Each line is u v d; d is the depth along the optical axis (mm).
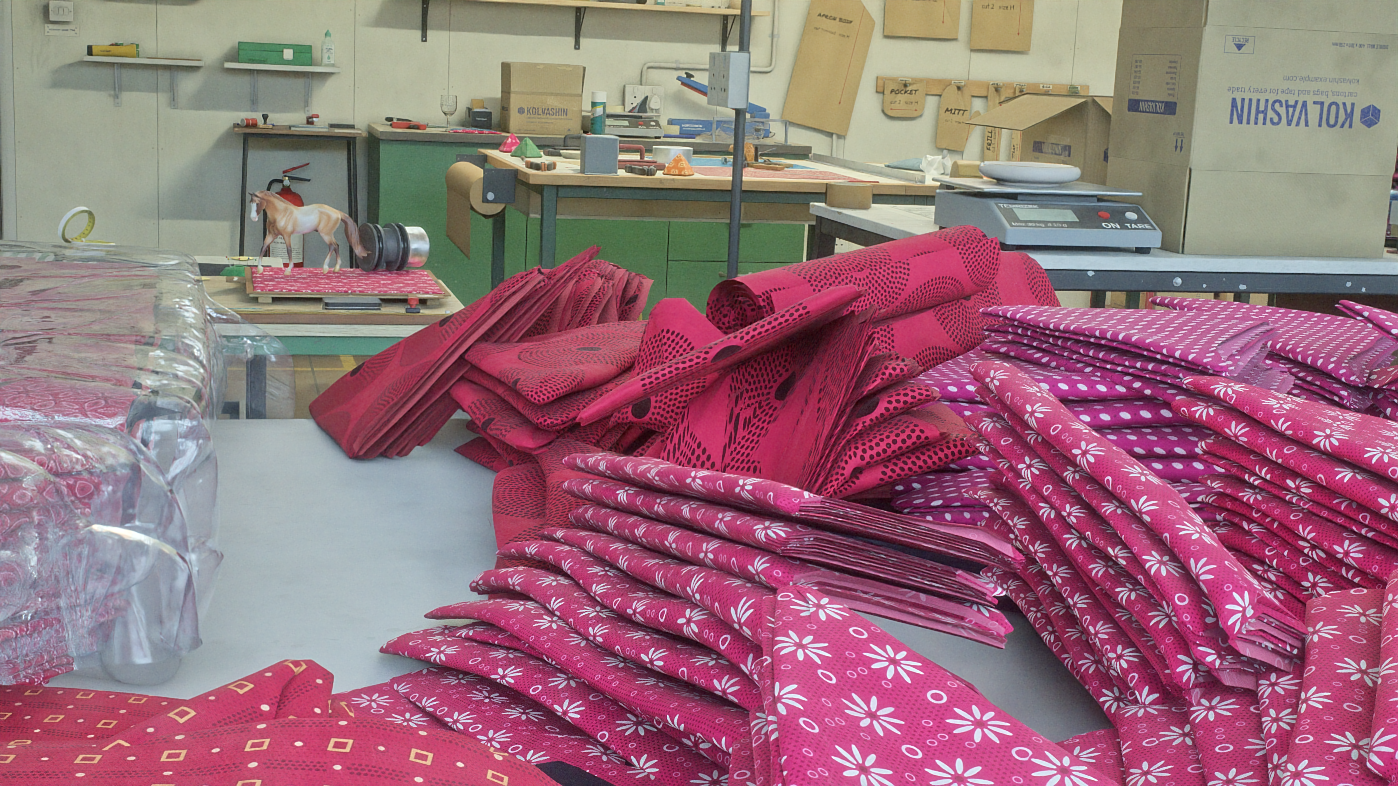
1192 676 770
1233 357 1191
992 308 1407
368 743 542
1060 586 930
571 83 7344
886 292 1412
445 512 1354
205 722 558
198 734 546
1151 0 3192
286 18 7475
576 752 837
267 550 1232
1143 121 3218
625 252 7394
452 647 977
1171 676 785
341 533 1283
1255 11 3041
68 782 514
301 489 1402
